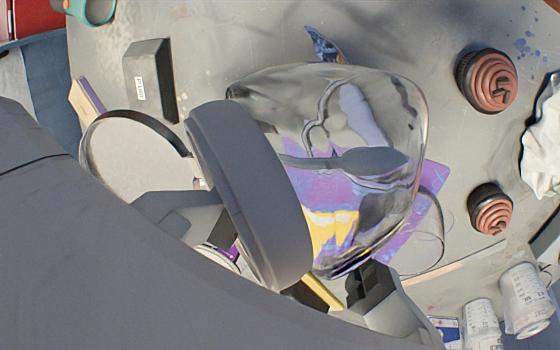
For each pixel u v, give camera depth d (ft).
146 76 0.863
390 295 0.242
